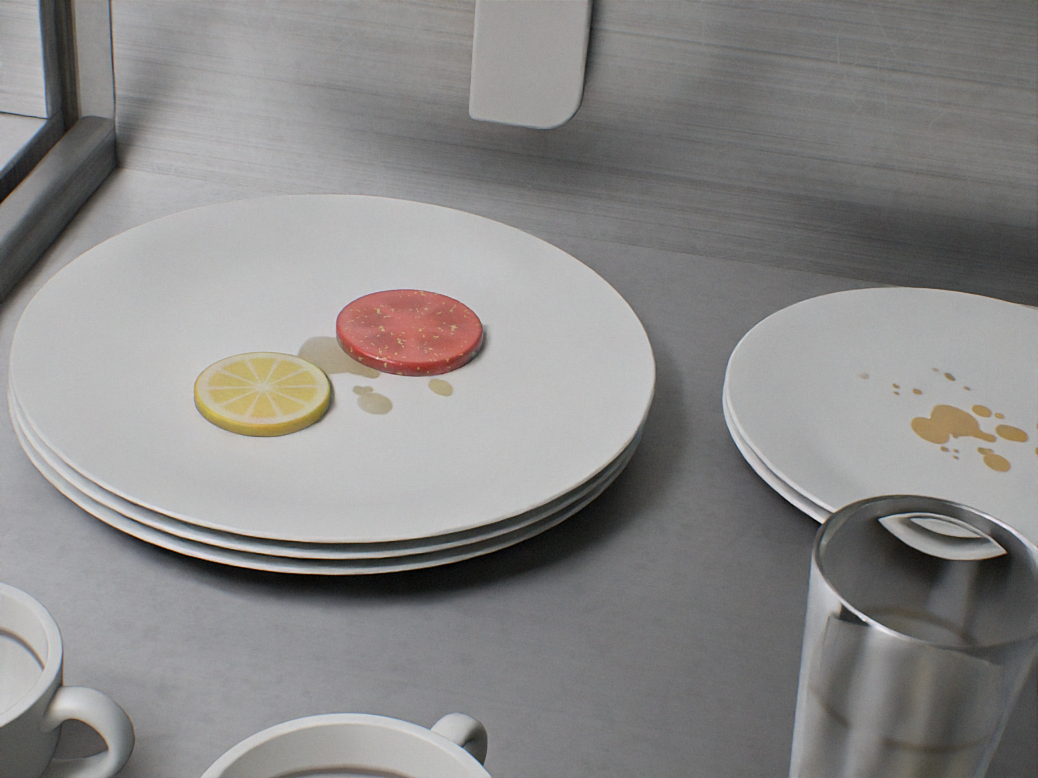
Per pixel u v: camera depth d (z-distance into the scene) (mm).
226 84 914
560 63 846
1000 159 863
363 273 831
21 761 535
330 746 529
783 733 630
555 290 816
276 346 774
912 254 898
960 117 855
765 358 797
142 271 804
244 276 820
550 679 644
